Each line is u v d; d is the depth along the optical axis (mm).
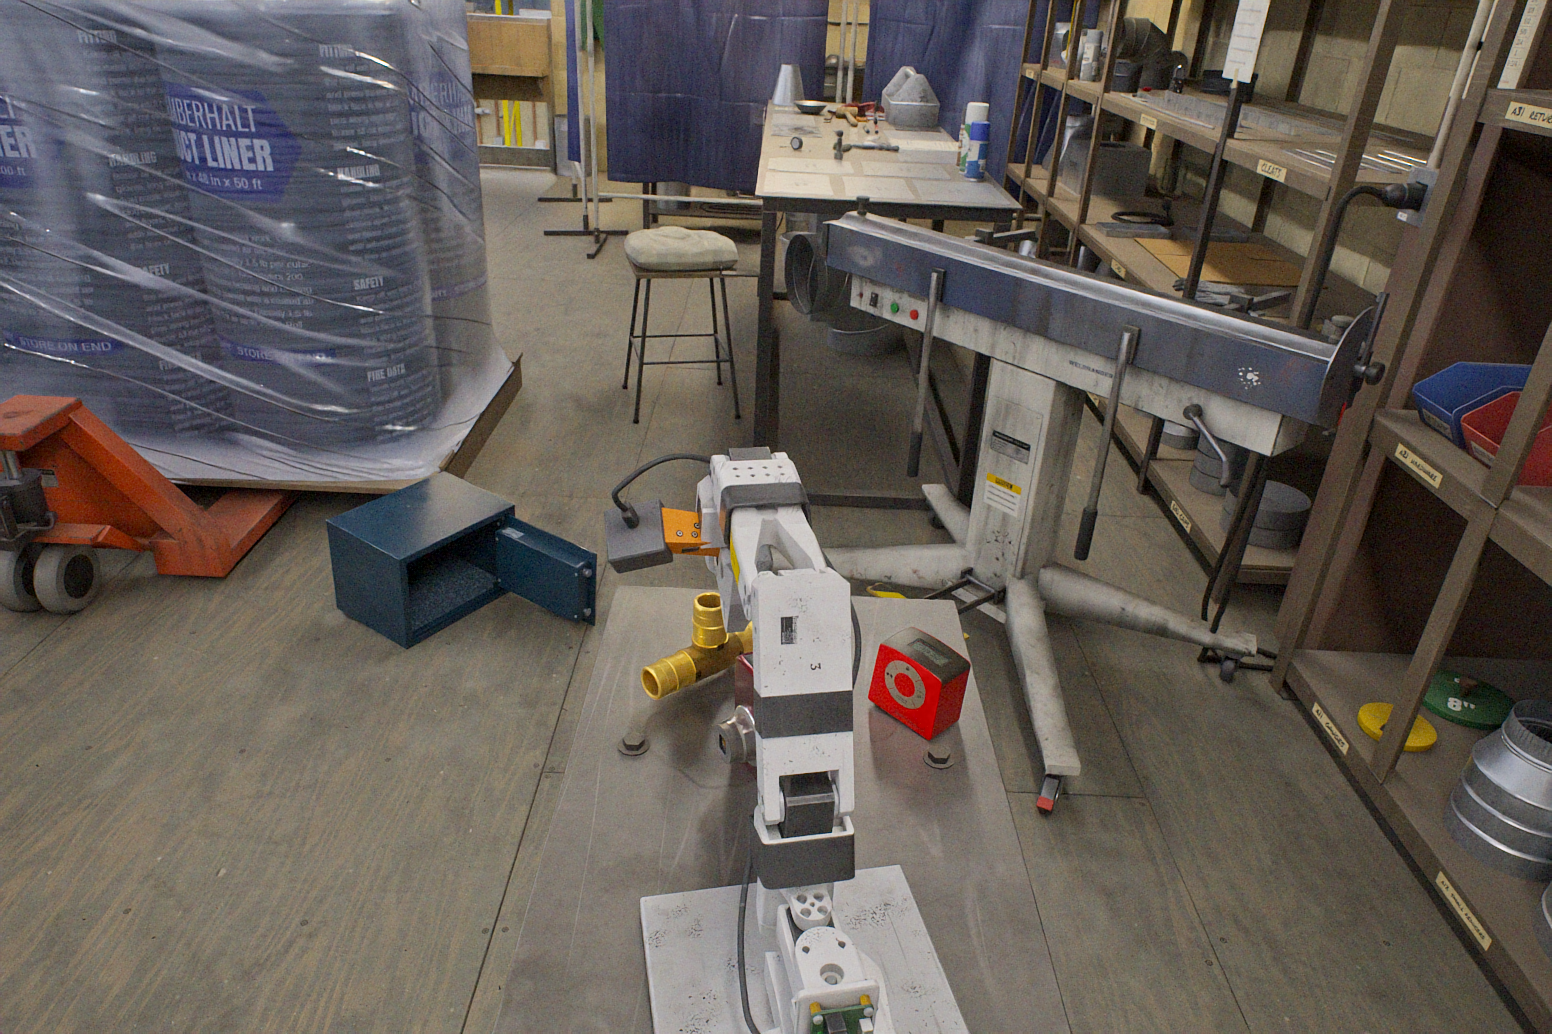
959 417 3895
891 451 3583
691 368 4239
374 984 1635
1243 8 2779
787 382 4144
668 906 683
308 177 2522
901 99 4154
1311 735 2302
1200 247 3028
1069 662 2507
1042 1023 639
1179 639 2418
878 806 799
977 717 902
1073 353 2147
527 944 672
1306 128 3168
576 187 7053
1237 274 3523
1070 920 1812
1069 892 1868
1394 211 3409
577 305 4943
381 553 2328
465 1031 1570
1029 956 682
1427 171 2037
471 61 7697
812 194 2768
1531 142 2014
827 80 7208
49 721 2147
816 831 593
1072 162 4897
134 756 2066
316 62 2429
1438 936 1822
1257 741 2274
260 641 2427
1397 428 2046
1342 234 3711
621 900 707
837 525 3078
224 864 1834
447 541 2406
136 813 1932
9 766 2026
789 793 584
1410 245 2168
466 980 1648
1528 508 1744
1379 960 1770
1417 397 2053
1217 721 2330
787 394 4024
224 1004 1593
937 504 2929
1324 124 3314
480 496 2575
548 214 6702
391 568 2328
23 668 2298
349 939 1707
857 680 941
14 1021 1554
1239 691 2435
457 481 2627
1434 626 1881
